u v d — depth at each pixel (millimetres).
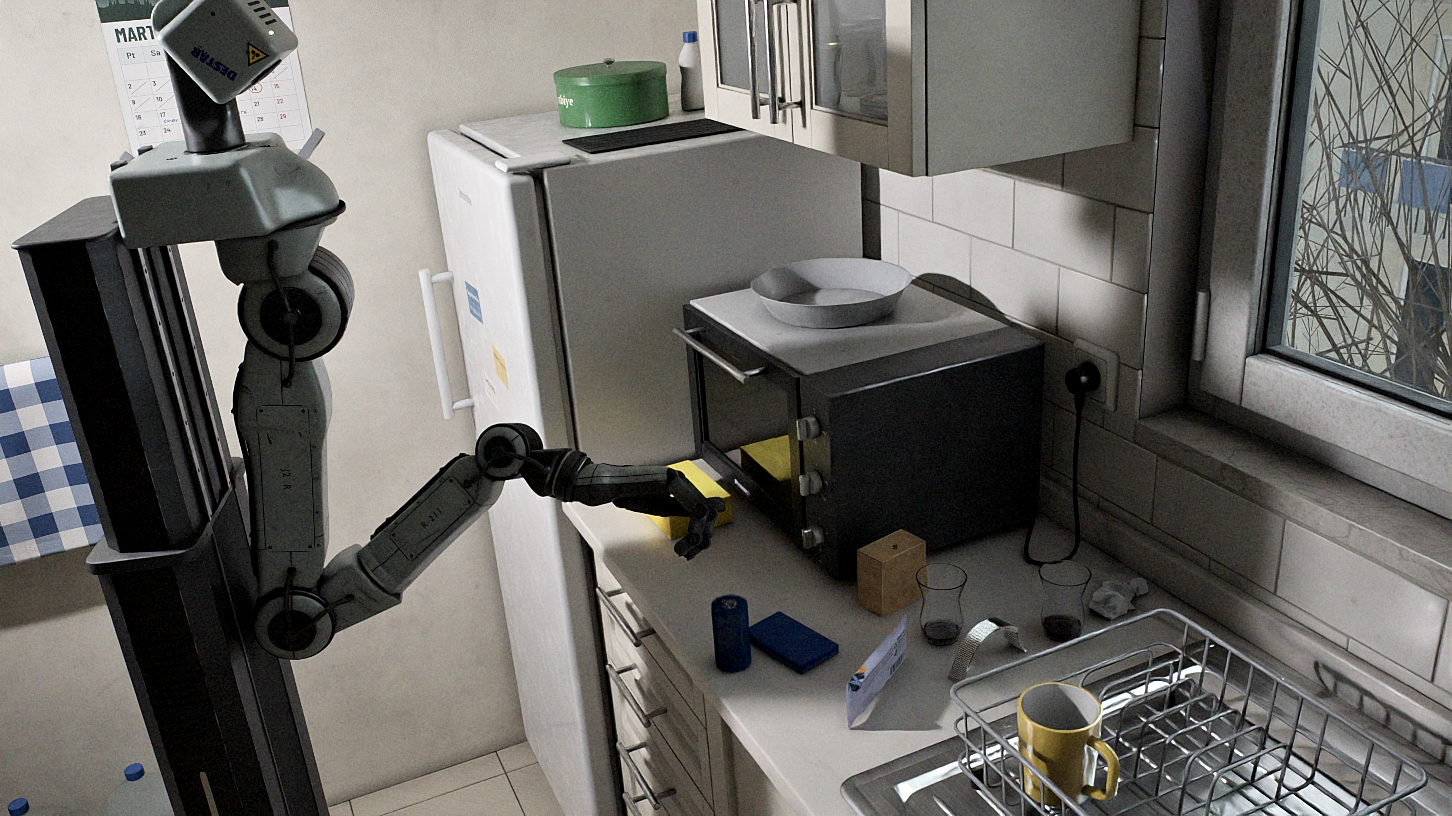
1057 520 1714
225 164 1204
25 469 2040
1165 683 1360
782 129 1580
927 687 1385
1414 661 1238
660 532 1777
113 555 1322
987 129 1342
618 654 1974
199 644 1369
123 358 1249
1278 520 1366
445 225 2196
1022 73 1337
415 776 2668
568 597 2003
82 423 1265
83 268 1205
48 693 2262
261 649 1527
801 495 1621
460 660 2620
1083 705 1176
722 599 1436
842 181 1965
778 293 1844
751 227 1921
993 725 1307
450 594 2557
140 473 1295
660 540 1754
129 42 1969
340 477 2369
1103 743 1112
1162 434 1510
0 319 2022
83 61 1950
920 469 1582
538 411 1870
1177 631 1451
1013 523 1689
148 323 1287
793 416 1586
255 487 1401
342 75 2127
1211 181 1454
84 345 1234
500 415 2121
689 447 2008
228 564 1439
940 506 1619
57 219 1287
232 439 2254
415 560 1473
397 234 2260
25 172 1967
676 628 1536
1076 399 1598
